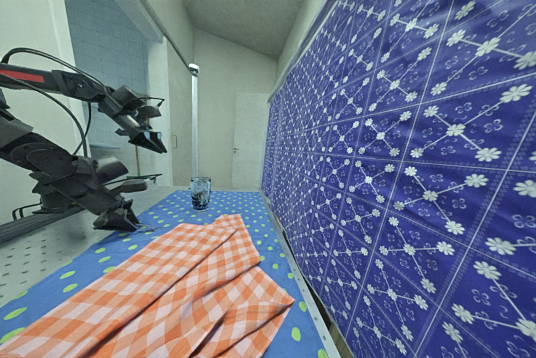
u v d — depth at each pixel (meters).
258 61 2.466
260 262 0.341
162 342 0.180
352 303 0.204
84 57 1.576
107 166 0.332
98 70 1.633
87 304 0.214
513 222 0.085
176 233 0.402
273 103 0.795
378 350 0.163
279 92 0.686
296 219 0.388
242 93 2.331
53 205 0.397
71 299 0.219
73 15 1.481
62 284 0.240
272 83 2.628
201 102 2.348
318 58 0.329
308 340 0.209
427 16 0.137
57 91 0.357
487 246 0.094
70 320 0.195
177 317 0.200
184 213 0.522
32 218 0.365
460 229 0.107
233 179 2.682
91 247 0.318
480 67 0.104
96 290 0.235
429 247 0.125
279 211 0.559
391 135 0.164
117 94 0.389
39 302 0.212
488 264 0.093
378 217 0.174
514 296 0.083
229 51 2.298
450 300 0.109
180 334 0.192
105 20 1.558
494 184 0.093
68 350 0.167
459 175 0.110
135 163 1.958
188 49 1.957
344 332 0.215
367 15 0.200
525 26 0.087
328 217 0.257
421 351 0.123
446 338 0.109
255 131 2.392
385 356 0.154
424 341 0.122
